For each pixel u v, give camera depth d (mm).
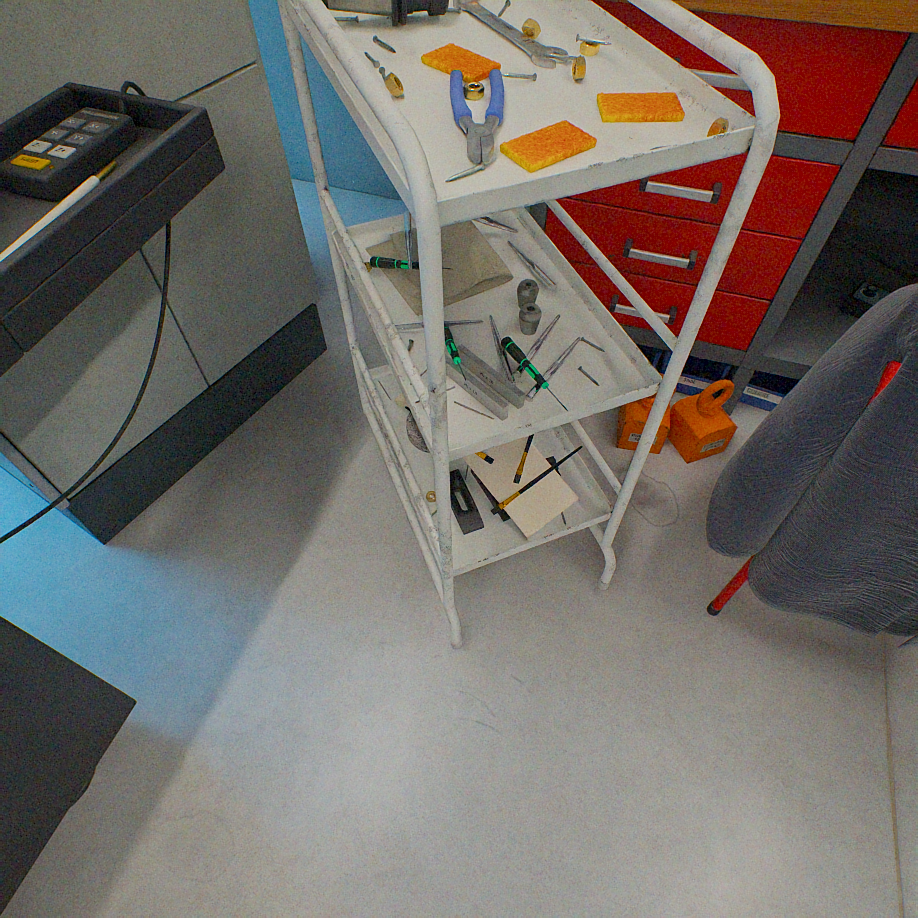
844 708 1106
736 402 1464
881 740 1075
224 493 1380
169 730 1089
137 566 1275
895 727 1087
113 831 1001
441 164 557
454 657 1161
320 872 966
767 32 910
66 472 1121
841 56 904
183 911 939
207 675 1144
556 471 1125
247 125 1110
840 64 911
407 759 1058
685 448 1410
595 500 1129
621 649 1168
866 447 712
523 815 1009
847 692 1122
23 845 864
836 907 939
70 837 997
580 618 1204
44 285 634
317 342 1597
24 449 1034
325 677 1140
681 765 1052
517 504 1083
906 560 805
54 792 894
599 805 1017
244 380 1431
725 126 565
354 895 948
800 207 1080
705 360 1612
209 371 1300
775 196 1079
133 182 704
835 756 1060
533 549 1293
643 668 1147
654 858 975
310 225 1983
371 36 723
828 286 1473
